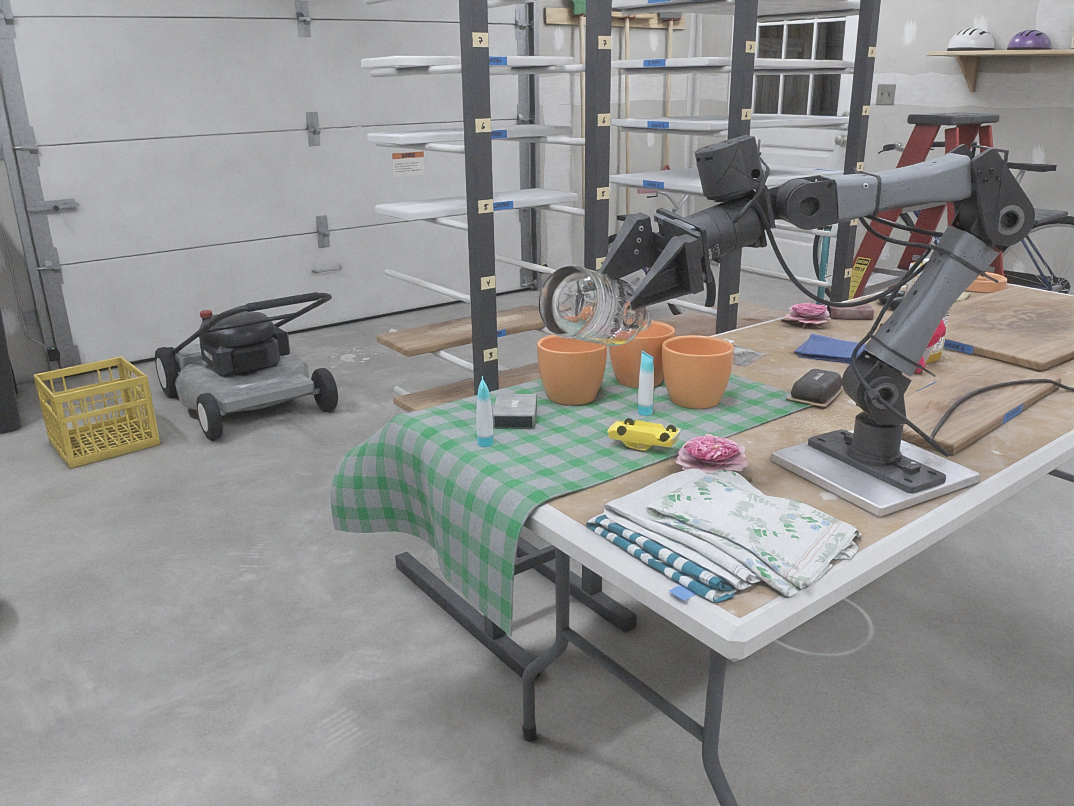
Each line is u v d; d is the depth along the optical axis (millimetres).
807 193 1017
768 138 5518
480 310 1687
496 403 1384
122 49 3706
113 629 2091
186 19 3828
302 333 4611
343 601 2203
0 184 3625
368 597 2219
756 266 5847
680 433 1321
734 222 1021
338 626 2100
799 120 2209
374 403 3576
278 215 4361
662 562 953
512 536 1106
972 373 1522
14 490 2836
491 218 1638
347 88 4382
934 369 1603
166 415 3481
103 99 3720
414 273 4942
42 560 2405
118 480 2902
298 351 4297
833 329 1869
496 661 1965
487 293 1683
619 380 1531
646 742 1712
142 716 1795
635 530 1006
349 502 1474
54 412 2961
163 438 3250
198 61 3912
